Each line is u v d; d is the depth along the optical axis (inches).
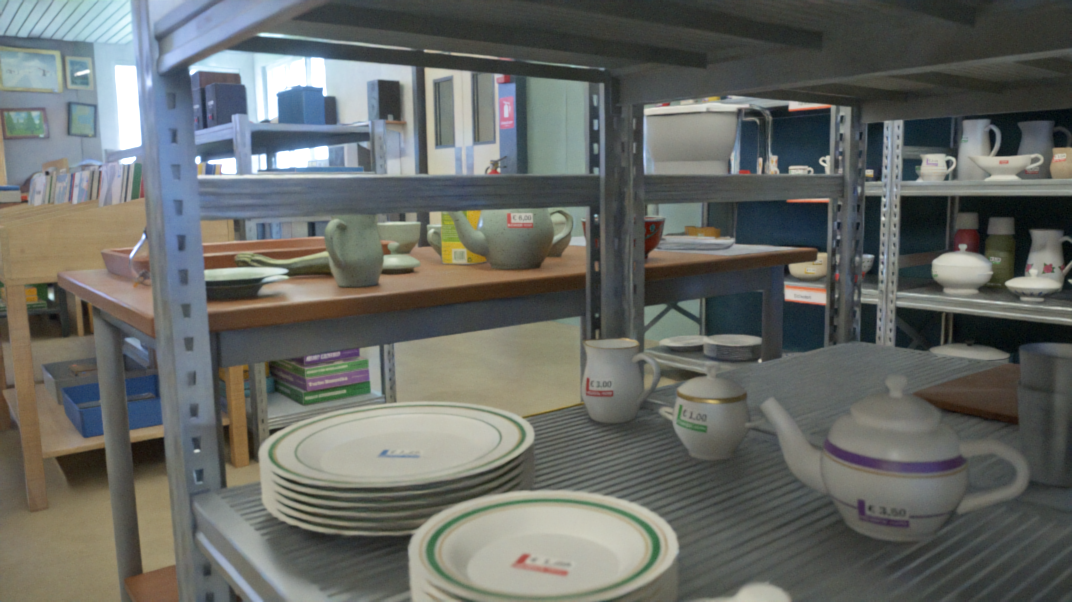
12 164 310.55
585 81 41.37
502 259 49.38
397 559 25.52
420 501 25.51
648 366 156.54
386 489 25.94
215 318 34.21
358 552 26.22
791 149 141.75
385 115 256.58
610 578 20.88
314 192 33.70
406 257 48.38
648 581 19.16
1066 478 30.22
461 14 28.37
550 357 166.46
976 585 23.10
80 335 200.25
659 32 32.21
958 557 25.05
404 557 25.66
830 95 55.01
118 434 53.58
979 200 117.64
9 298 84.97
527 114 211.36
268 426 104.48
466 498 26.60
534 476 30.24
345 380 114.93
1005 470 32.32
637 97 41.98
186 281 30.42
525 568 21.51
